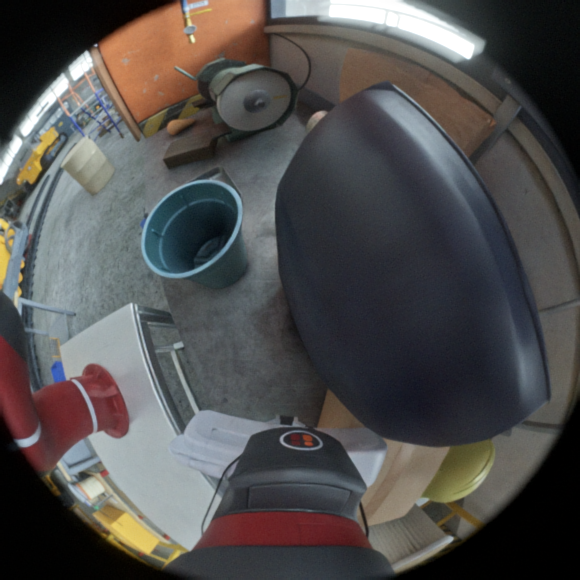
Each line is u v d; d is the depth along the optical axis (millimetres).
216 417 169
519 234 194
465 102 104
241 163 462
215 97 345
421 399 62
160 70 313
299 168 100
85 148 964
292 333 362
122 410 273
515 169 128
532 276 182
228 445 122
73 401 165
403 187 57
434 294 55
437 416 55
